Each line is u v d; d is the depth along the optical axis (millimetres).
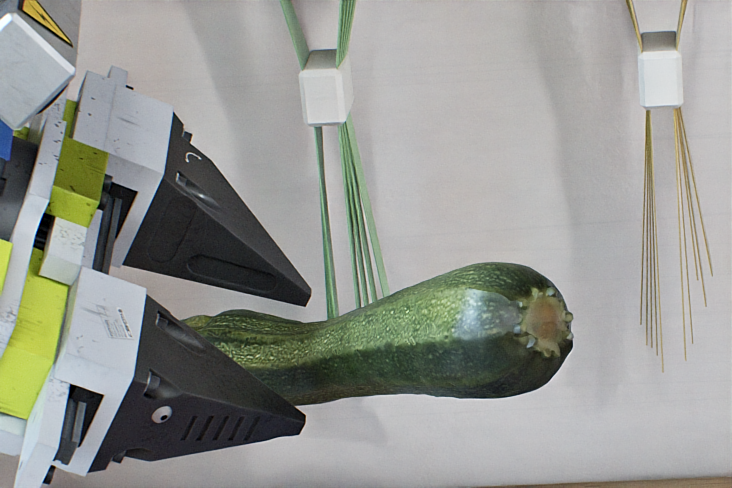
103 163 661
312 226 909
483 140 891
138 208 701
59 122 667
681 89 807
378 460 952
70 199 644
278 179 901
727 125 884
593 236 906
